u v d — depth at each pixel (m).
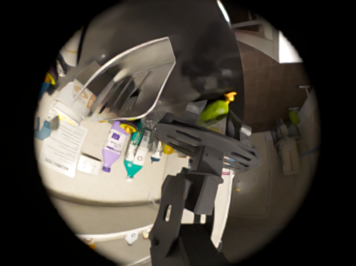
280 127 1.057
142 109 0.068
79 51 0.055
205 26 0.051
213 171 0.074
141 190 0.512
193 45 0.079
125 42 0.073
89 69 0.084
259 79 0.643
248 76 0.680
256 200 1.046
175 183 0.068
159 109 0.230
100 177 0.318
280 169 0.977
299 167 0.502
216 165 0.078
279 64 0.352
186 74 0.125
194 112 0.112
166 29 0.061
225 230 0.944
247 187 1.313
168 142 0.121
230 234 0.782
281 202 0.634
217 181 0.071
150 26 0.056
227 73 0.105
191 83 0.140
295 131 0.784
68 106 0.115
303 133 0.546
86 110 0.181
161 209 0.054
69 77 0.102
